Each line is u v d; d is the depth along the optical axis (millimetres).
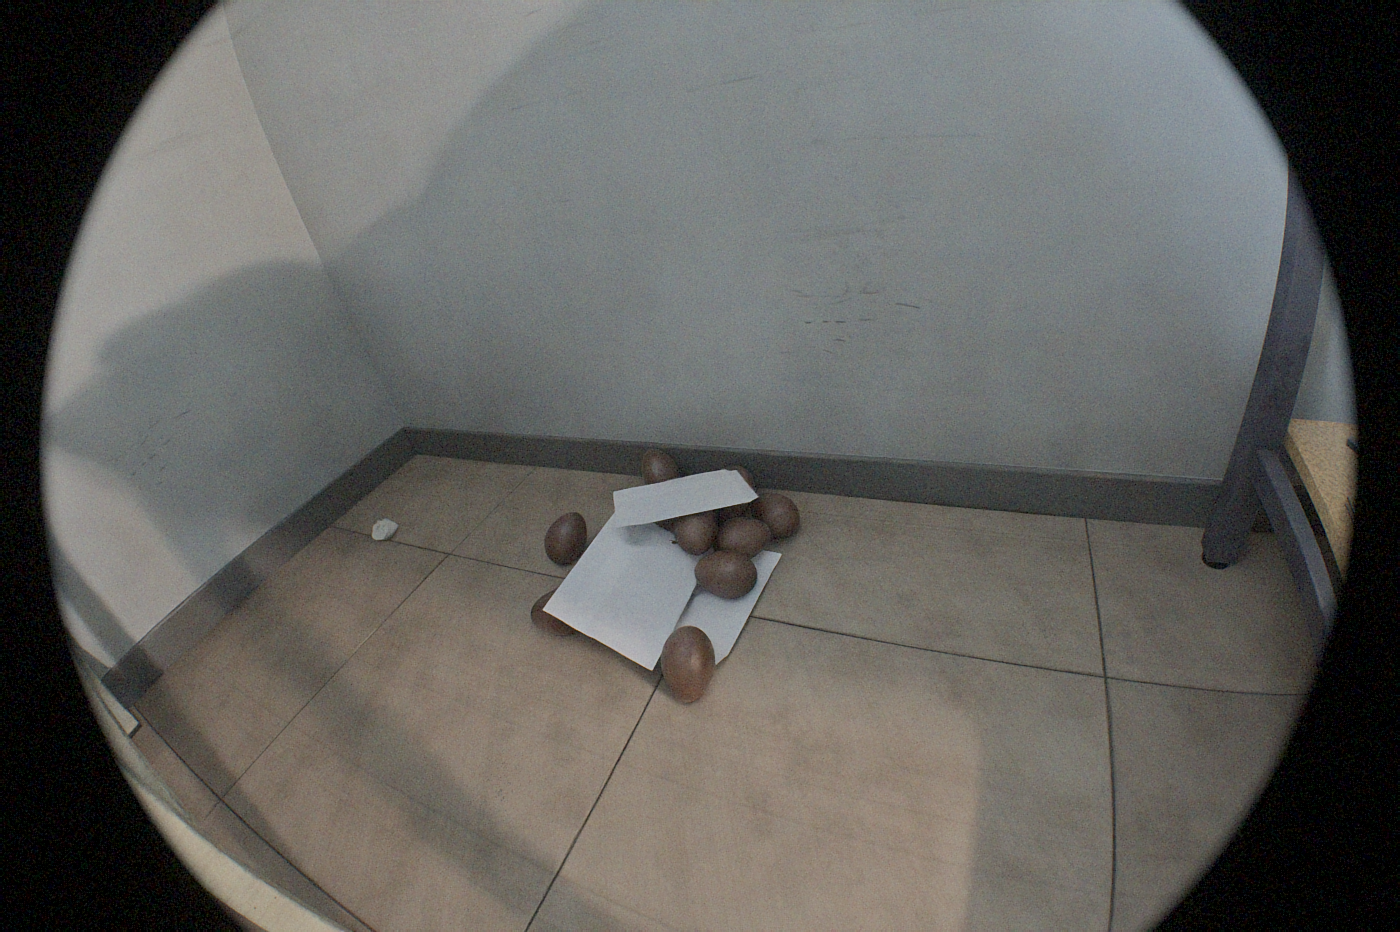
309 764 619
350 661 753
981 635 600
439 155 783
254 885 340
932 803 470
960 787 476
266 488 959
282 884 494
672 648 599
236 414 904
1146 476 641
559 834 512
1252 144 421
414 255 915
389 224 898
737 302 737
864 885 429
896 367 702
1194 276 511
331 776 602
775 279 699
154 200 744
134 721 688
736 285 724
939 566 692
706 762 548
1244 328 513
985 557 688
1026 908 384
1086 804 435
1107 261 541
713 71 588
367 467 1133
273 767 621
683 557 736
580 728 606
